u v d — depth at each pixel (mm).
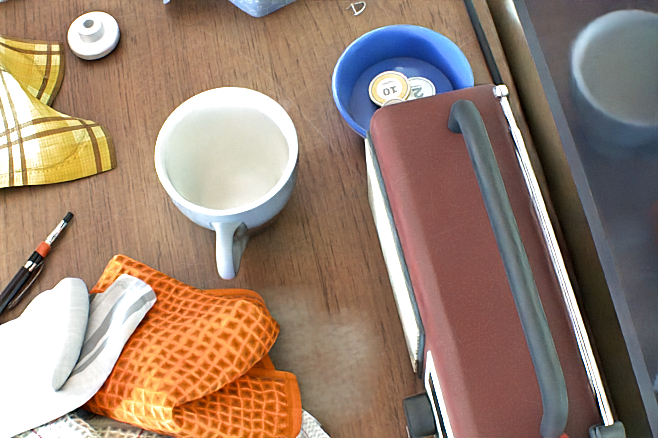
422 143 567
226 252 598
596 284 661
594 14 295
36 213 690
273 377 619
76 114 717
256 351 601
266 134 654
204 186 673
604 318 657
